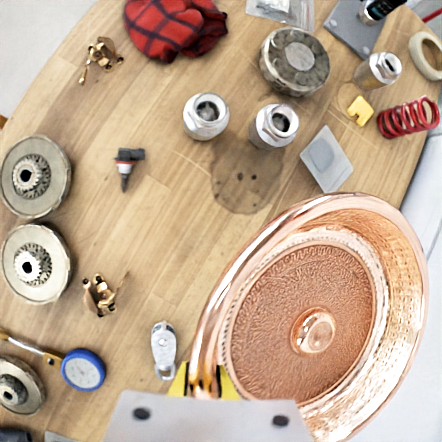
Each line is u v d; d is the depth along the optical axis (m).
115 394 0.418
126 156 0.385
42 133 0.384
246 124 0.441
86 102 0.395
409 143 0.503
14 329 0.383
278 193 0.455
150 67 0.410
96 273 0.408
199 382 0.146
